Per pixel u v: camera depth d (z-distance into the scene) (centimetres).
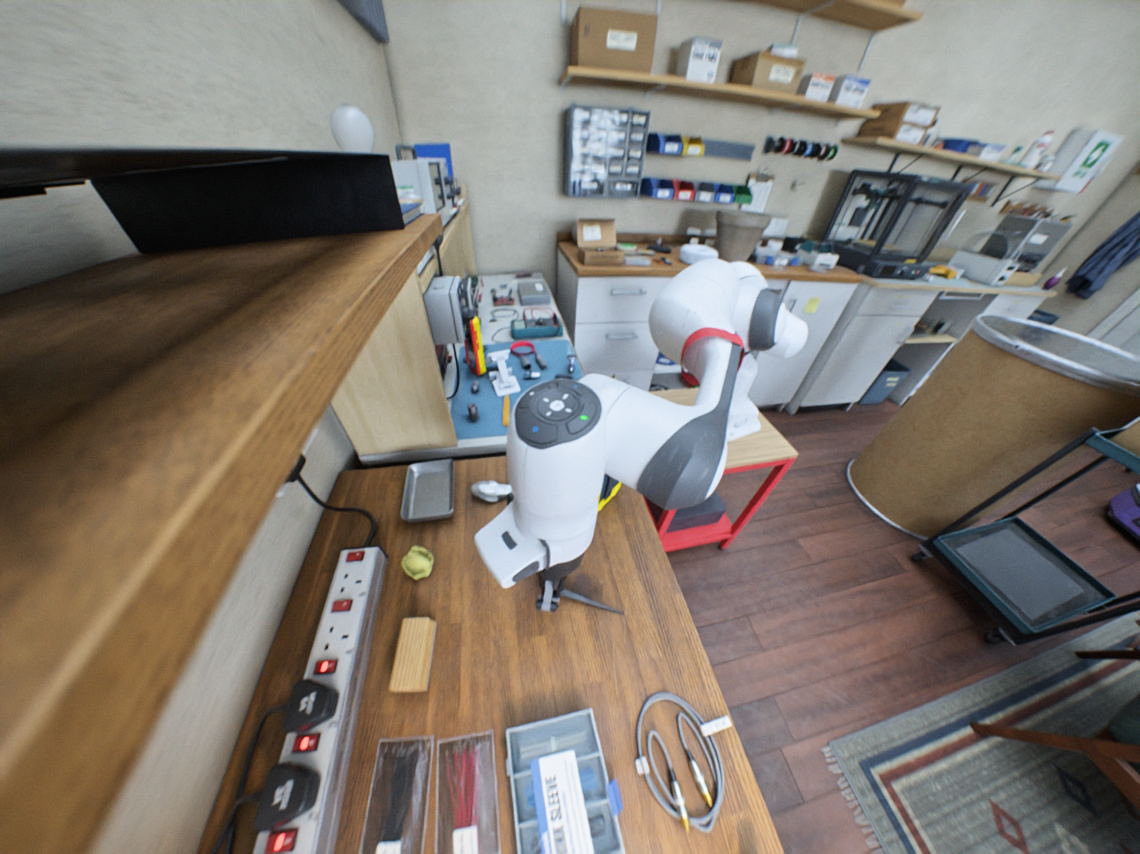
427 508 58.7
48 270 21.6
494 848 28.7
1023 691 90.2
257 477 8.4
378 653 41.9
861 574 123.9
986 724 81.6
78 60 22.9
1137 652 83.6
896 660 99.9
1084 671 93.0
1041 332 102.2
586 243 132.7
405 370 57.8
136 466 7.1
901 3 100.8
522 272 173.1
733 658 102.8
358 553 47.8
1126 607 70.2
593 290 132.1
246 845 27.5
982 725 82.0
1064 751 78.1
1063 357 85.7
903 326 163.5
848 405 208.5
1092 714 84.0
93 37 23.8
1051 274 215.2
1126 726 58.4
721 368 34.1
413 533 56.2
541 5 103.9
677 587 50.0
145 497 6.4
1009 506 149.4
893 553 130.7
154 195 24.4
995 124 145.9
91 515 6.0
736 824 30.0
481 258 164.7
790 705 92.2
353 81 80.1
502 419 79.6
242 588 38.6
